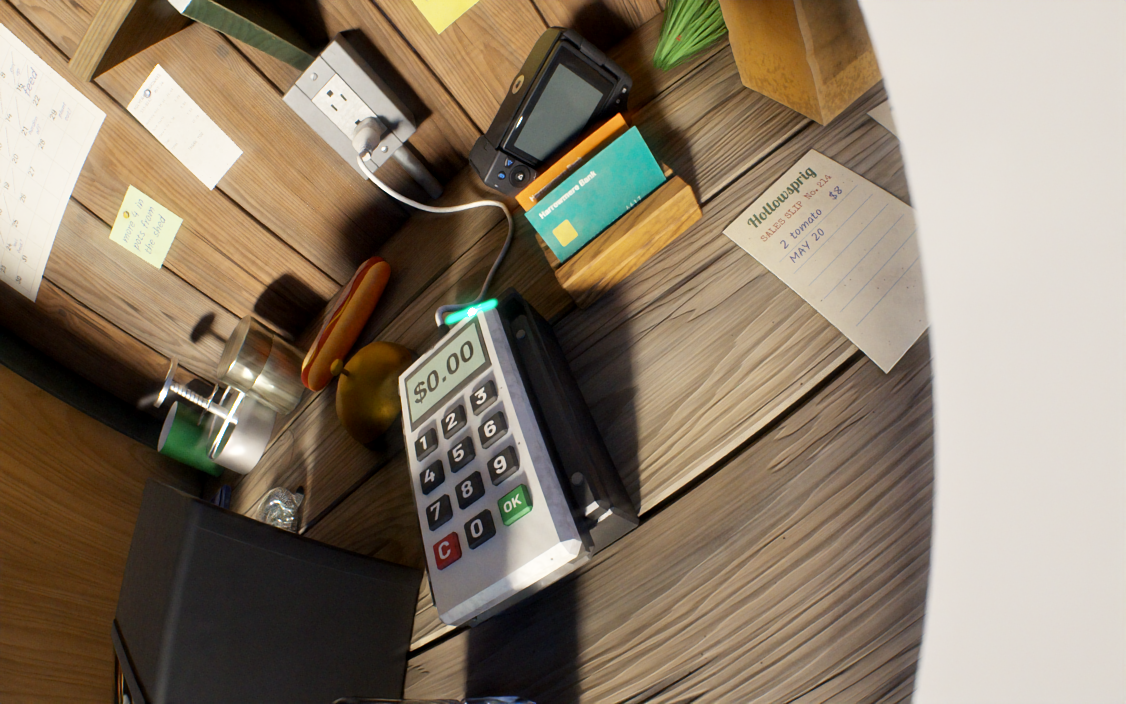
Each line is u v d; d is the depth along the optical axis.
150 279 0.416
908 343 0.192
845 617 0.160
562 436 0.215
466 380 0.244
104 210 0.342
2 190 0.253
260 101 0.369
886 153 0.241
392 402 0.332
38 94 0.232
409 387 0.267
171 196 0.377
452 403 0.242
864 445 0.187
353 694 0.212
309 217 0.470
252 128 0.381
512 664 0.223
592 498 0.193
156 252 0.402
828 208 0.246
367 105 0.382
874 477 0.179
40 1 0.185
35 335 0.361
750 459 0.213
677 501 0.222
